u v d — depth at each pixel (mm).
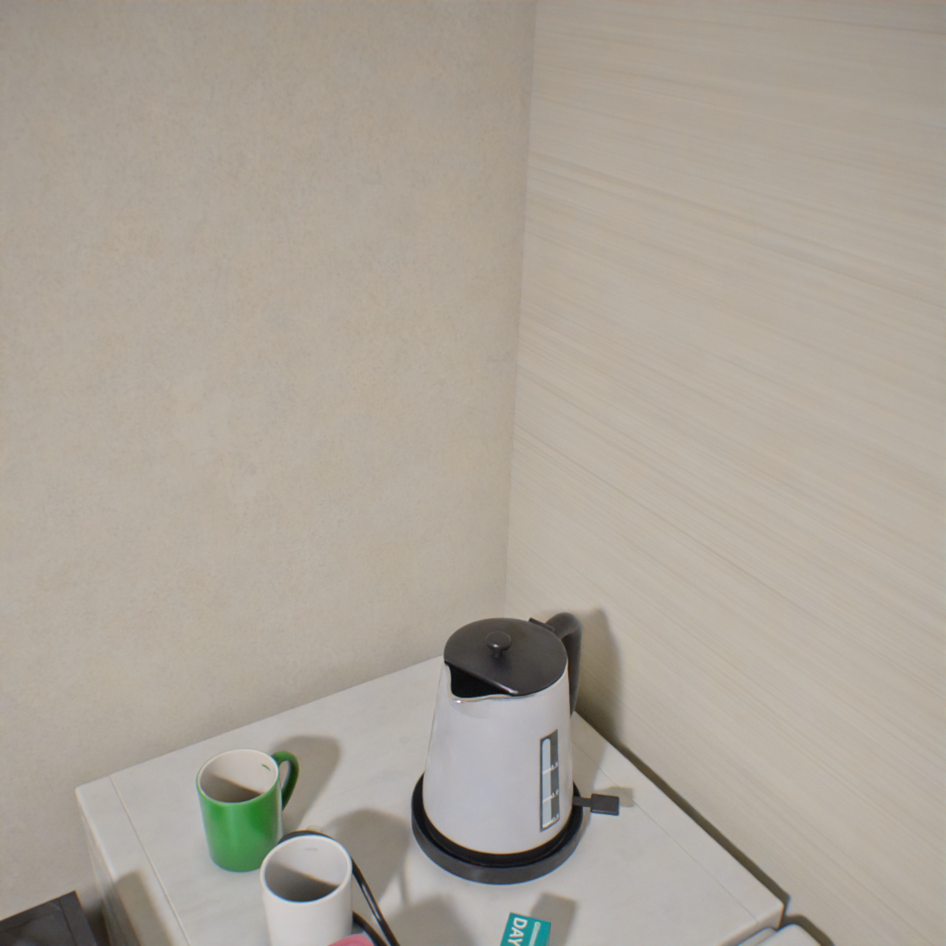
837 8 756
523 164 1112
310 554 1195
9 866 1165
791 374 882
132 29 853
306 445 1125
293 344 1062
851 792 950
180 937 963
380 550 1249
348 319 1083
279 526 1154
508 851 1016
